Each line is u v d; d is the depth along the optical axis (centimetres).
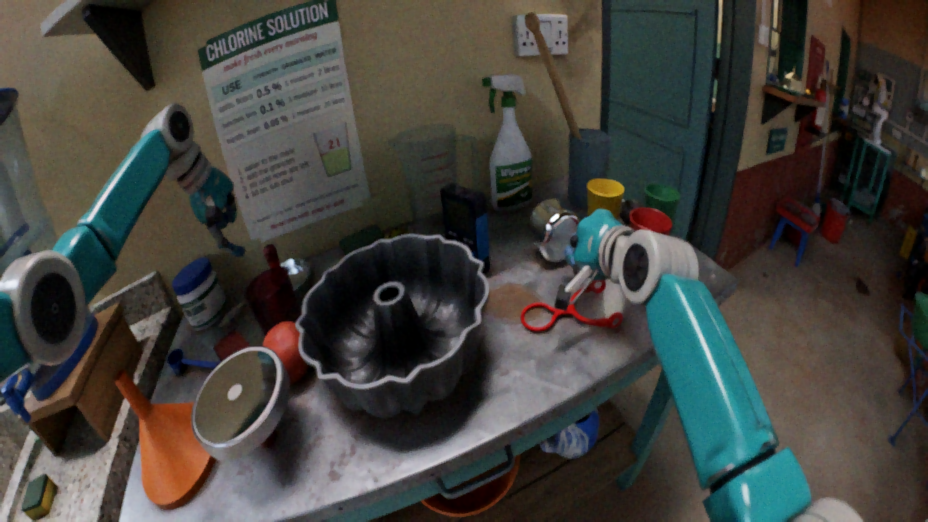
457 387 42.2
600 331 46.4
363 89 61.9
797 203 169.8
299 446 36.6
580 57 76.2
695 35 122.2
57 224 37.8
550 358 44.0
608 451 89.1
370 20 55.9
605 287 53.5
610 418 97.2
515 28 65.9
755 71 106.3
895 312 107.0
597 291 52.5
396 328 41.4
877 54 146.2
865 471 60.8
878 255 154.4
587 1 69.3
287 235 68.7
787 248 182.0
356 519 40.6
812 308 134.9
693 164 150.7
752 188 146.8
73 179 37.5
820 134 145.9
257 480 32.8
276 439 37.3
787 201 178.2
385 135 68.1
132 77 38.2
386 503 41.1
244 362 35.5
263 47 49.4
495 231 70.9
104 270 21.9
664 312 26.9
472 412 39.2
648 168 186.0
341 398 35.6
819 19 114.4
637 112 181.4
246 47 47.9
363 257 51.0
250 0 44.3
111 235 22.8
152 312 57.9
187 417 34.0
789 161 162.0
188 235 57.9
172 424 31.2
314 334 41.8
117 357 42.0
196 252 60.2
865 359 96.5
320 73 56.6
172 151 33.1
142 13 33.9
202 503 29.4
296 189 64.9
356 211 73.1
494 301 54.0
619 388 53.4
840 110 183.6
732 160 129.2
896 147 158.5
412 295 54.8
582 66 77.6
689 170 154.5
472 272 45.9
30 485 18.5
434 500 80.8
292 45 51.8
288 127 58.6
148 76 38.9
